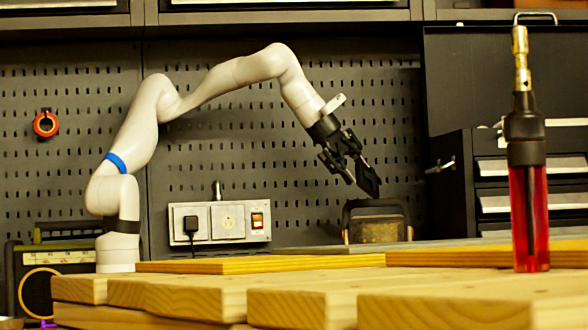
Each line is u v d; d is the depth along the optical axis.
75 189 3.029
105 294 0.956
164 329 0.805
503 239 1.034
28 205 3.009
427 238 3.163
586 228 2.706
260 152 3.106
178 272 0.983
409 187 3.162
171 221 3.021
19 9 2.838
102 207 2.579
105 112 3.050
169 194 3.065
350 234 2.910
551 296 0.464
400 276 0.747
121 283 0.899
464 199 2.684
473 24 3.081
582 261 0.694
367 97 3.157
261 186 3.103
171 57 3.083
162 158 3.067
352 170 3.141
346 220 2.952
